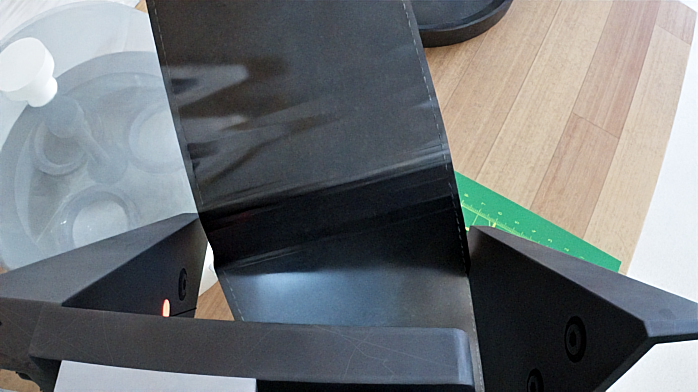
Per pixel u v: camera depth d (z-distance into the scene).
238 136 0.146
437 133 0.148
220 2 0.145
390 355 0.059
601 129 0.378
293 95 0.146
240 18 0.145
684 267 1.221
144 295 0.102
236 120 0.145
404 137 0.148
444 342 0.061
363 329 0.061
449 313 0.167
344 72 0.146
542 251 0.123
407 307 0.164
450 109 0.381
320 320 0.161
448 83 0.389
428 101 0.147
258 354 0.058
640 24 0.415
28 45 0.193
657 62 0.402
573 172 0.366
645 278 1.212
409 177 0.149
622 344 0.074
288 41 0.145
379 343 0.060
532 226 0.349
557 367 0.096
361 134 0.147
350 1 0.146
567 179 0.364
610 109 0.384
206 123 0.145
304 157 0.147
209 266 0.290
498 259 0.136
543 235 0.347
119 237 0.114
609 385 0.080
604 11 0.418
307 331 0.061
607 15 0.416
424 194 0.151
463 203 0.354
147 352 0.057
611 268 0.340
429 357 0.060
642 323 0.069
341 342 0.060
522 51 0.400
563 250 0.344
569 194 0.360
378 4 0.146
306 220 0.149
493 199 0.356
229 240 0.149
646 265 1.223
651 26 0.415
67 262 0.087
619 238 0.350
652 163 0.370
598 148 0.373
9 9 0.298
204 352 0.058
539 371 0.104
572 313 0.092
